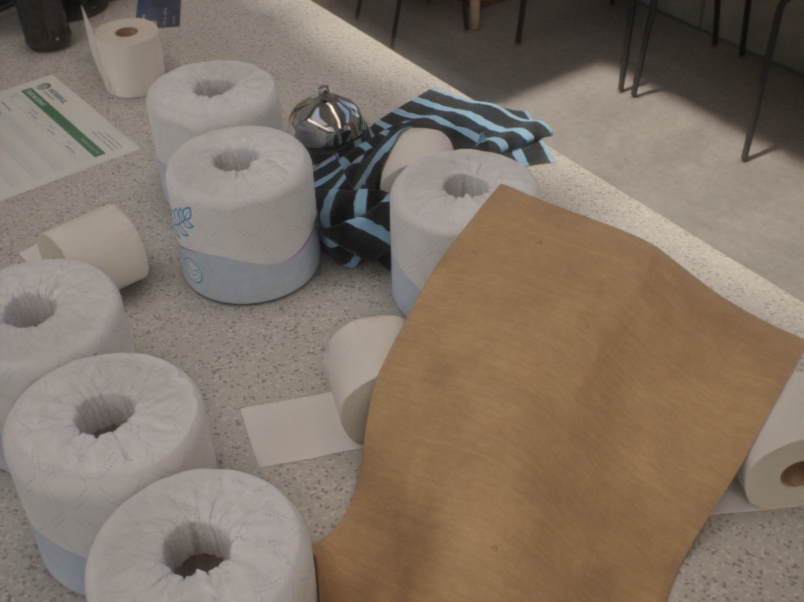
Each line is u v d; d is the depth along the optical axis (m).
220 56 1.194
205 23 1.264
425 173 0.800
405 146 0.910
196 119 0.876
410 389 0.668
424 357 0.675
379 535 0.644
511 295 0.680
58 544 0.601
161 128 0.894
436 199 0.769
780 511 0.674
